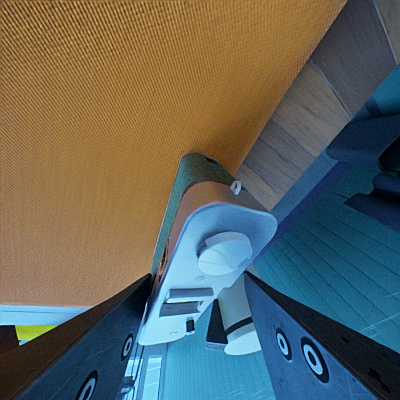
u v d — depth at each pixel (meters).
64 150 0.081
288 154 0.110
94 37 0.062
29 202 0.091
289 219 1.188
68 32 0.060
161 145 0.088
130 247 0.126
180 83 0.075
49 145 0.078
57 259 0.118
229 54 0.072
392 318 0.587
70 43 0.061
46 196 0.092
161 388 1.779
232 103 0.083
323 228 0.941
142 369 1.842
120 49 0.065
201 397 1.248
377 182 0.684
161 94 0.076
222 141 0.093
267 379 0.879
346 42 0.081
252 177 0.115
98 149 0.083
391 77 0.630
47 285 0.130
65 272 0.127
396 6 0.077
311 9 0.064
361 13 0.075
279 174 0.118
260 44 0.071
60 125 0.075
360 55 0.085
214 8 0.063
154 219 0.115
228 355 1.181
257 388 0.906
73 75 0.066
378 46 0.085
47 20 0.057
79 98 0.071
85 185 0.092
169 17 0.063
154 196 0.105
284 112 0.094
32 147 0.077
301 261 0.978
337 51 0.082
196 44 0.068
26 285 0.125
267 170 0.114
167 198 0.107
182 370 1.616
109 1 0.058
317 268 0.882
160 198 0.106
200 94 0.078
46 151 0.079
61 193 0.092
